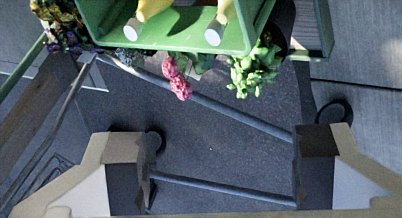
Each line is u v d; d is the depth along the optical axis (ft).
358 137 5.674
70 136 8.900
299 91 5.682
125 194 0.445
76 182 0.411
